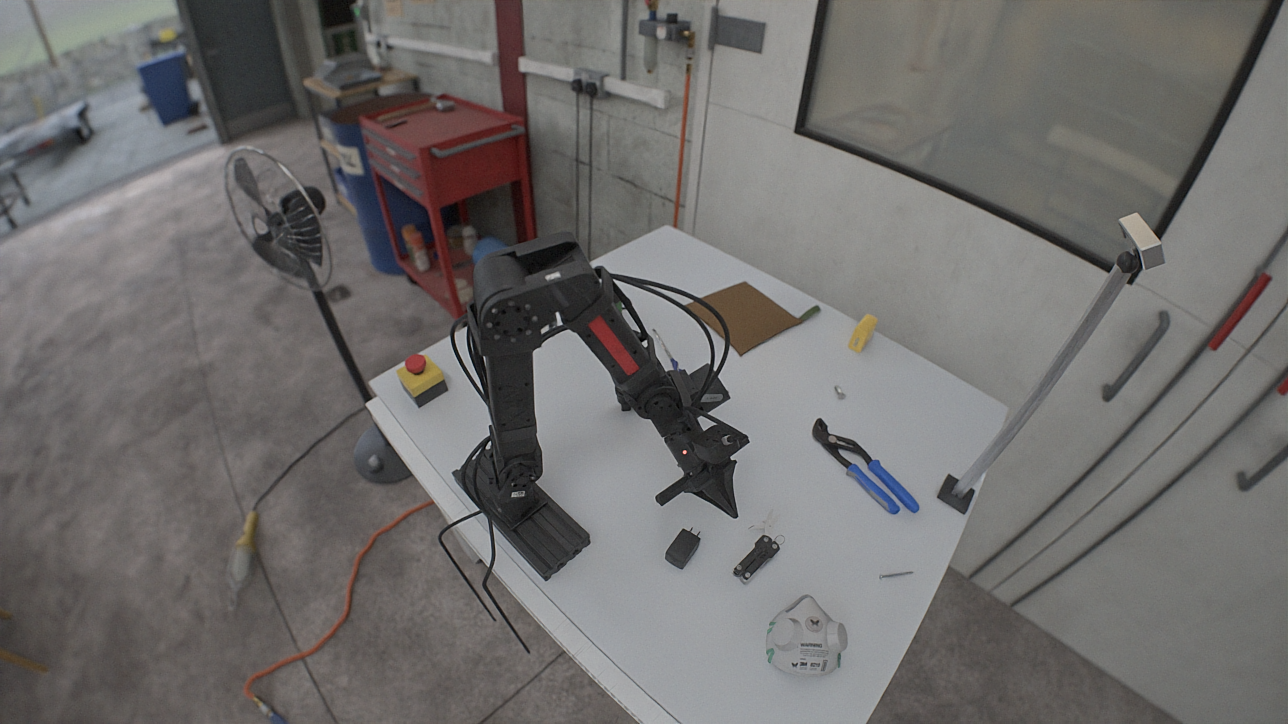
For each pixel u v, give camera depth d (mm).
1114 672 1154
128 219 3094
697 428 663
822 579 683
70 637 960
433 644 1245
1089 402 962
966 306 1099
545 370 967
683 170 1528
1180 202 662
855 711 541
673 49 1312
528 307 447
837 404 949
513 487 625
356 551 1422
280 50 4420
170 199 3357
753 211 1420
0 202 2850
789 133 1211
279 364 2002
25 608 962
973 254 1028
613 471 807
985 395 991
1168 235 704
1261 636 758
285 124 4818
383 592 1337
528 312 453
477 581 1408
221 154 4159
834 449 855
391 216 2328
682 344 1049
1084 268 857
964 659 1274
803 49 1064
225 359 1991
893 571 692
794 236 1364
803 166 1234
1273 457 637
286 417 1786
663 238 1371
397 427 837
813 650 562
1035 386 607
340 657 1168
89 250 2717
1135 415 887
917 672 1253
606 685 562
